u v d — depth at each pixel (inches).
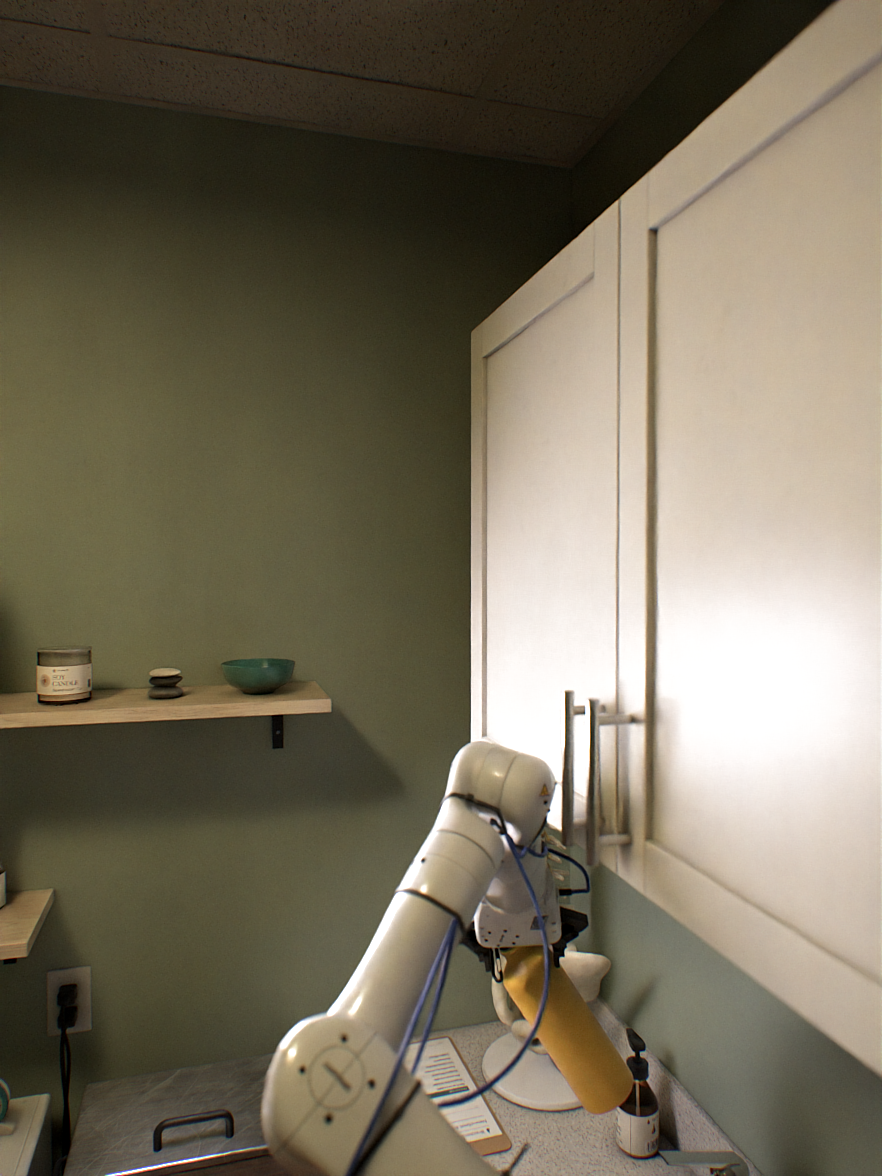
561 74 52.20
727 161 23.39
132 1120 47.72
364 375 60.04
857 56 18.67
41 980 54.76
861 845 19.10
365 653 60.47
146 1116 48.07
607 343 30.51
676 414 26.58
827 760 20.14
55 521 54.44
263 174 57.75
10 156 53.27
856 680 19.21
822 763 20.30
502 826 30.36
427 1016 62.35
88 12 46.13
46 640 54.43
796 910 21.24
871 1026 18.45
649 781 28.12
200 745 57.32
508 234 62.94
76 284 54.52
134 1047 56.49
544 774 30.45
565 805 30.43
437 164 61.27
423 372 61.28
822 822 20.32
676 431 26.59
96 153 54.70
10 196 53.32
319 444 59.22
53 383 54.25
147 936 56.58
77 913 55.30
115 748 55.77
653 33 48.23
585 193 62.08
